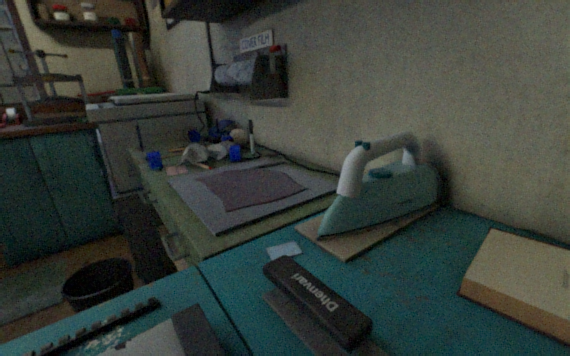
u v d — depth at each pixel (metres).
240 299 0.323
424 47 0.495
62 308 1.360
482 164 0.465
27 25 1.856
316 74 0.742
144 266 1.444
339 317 0.233
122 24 2.154
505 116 0.422
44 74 1.696
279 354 0.255
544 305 0.262
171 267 1.471
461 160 0.491
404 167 0.505
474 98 0.450
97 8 2.041
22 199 1.626
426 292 0.320
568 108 0.364
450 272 0.350
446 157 0.511
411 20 0.502
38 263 1.731
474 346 0.254
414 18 0.497
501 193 0.452
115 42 1.823
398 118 0.573
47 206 1.702
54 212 1.731
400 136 0.463
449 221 0.471
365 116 0.641
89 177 1.796
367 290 0.327
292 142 0.915
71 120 1.751
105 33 2.112
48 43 1.941
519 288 0.284
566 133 0.372
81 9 1.990
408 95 0.542
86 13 1.900
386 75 0.571
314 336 0.265
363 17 0.582
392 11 0.527
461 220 0.473
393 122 0.585
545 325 0.260
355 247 0.398
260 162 0.850
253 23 0.933
